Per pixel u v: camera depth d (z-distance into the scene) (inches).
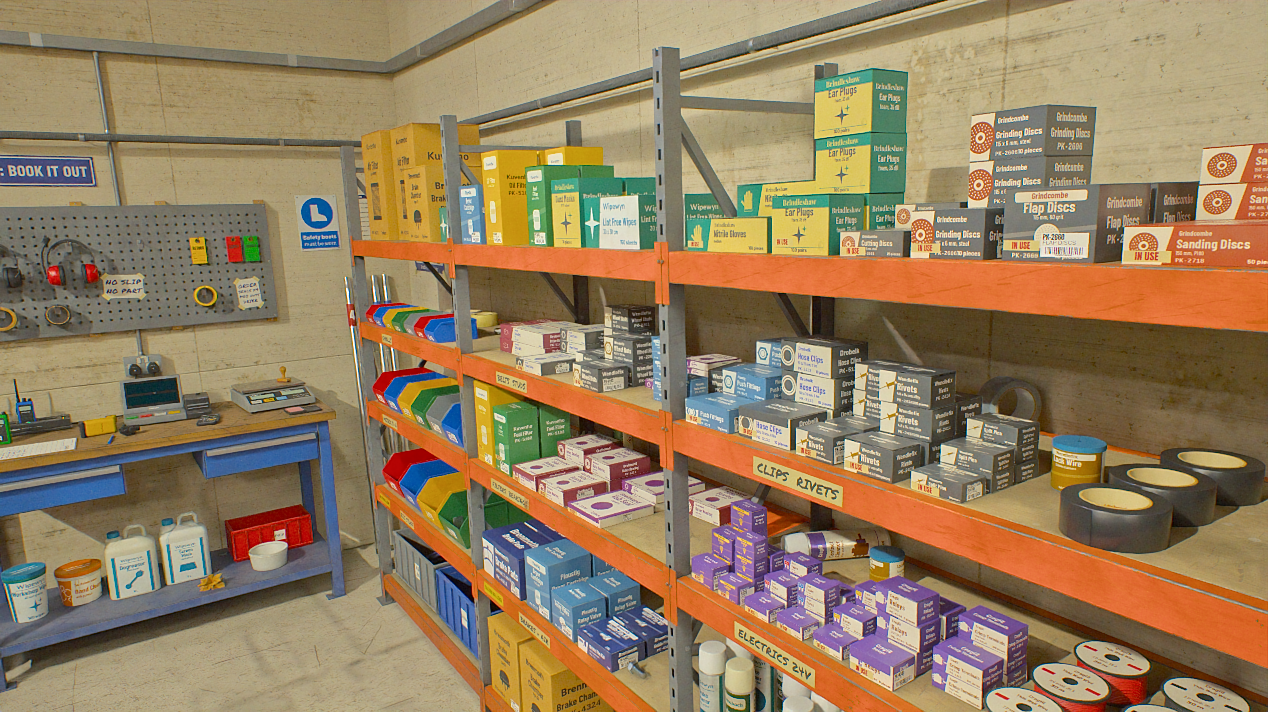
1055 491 49.85
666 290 67.21
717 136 89.44
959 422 54.94
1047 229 41.52
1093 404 59.50
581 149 92.25
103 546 154.21
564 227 82.74
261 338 164.29
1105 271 38.51
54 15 140.22
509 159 93.70
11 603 136.17
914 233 48.21
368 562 172.38
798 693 67.62
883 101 54.54
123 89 146.68
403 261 177.99
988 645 54.21
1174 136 53.17
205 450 140.94
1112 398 58.36
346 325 173.10
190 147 153.30
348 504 178.42
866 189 55.17
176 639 143.59
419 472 142.25
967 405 55.18
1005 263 42.55
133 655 138.91
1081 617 62.35
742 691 68.75
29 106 139.93
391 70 166.97
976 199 50.27
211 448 141.35
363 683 127.59
